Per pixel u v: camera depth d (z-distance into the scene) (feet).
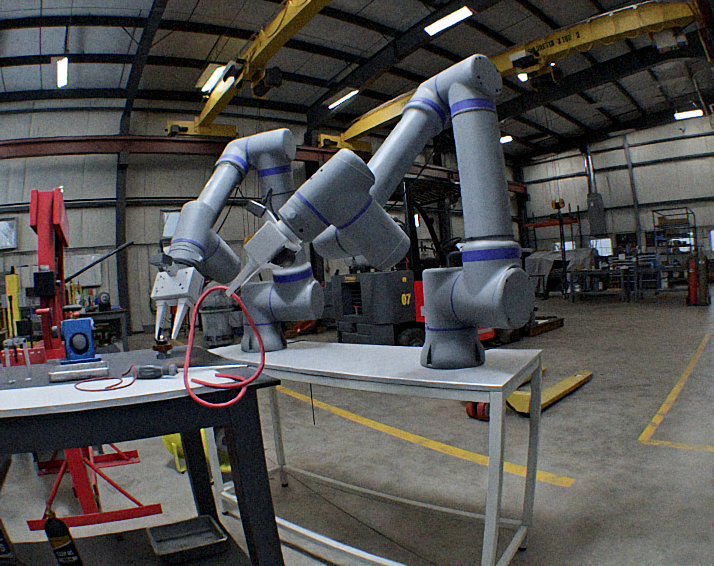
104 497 5.811
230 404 2.527
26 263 27.314
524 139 58.422
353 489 5.839
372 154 49.918
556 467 6.412
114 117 32.126
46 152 26.217
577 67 36.601
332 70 36.797
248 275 2.830
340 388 13.645
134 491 6.223
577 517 4.715
